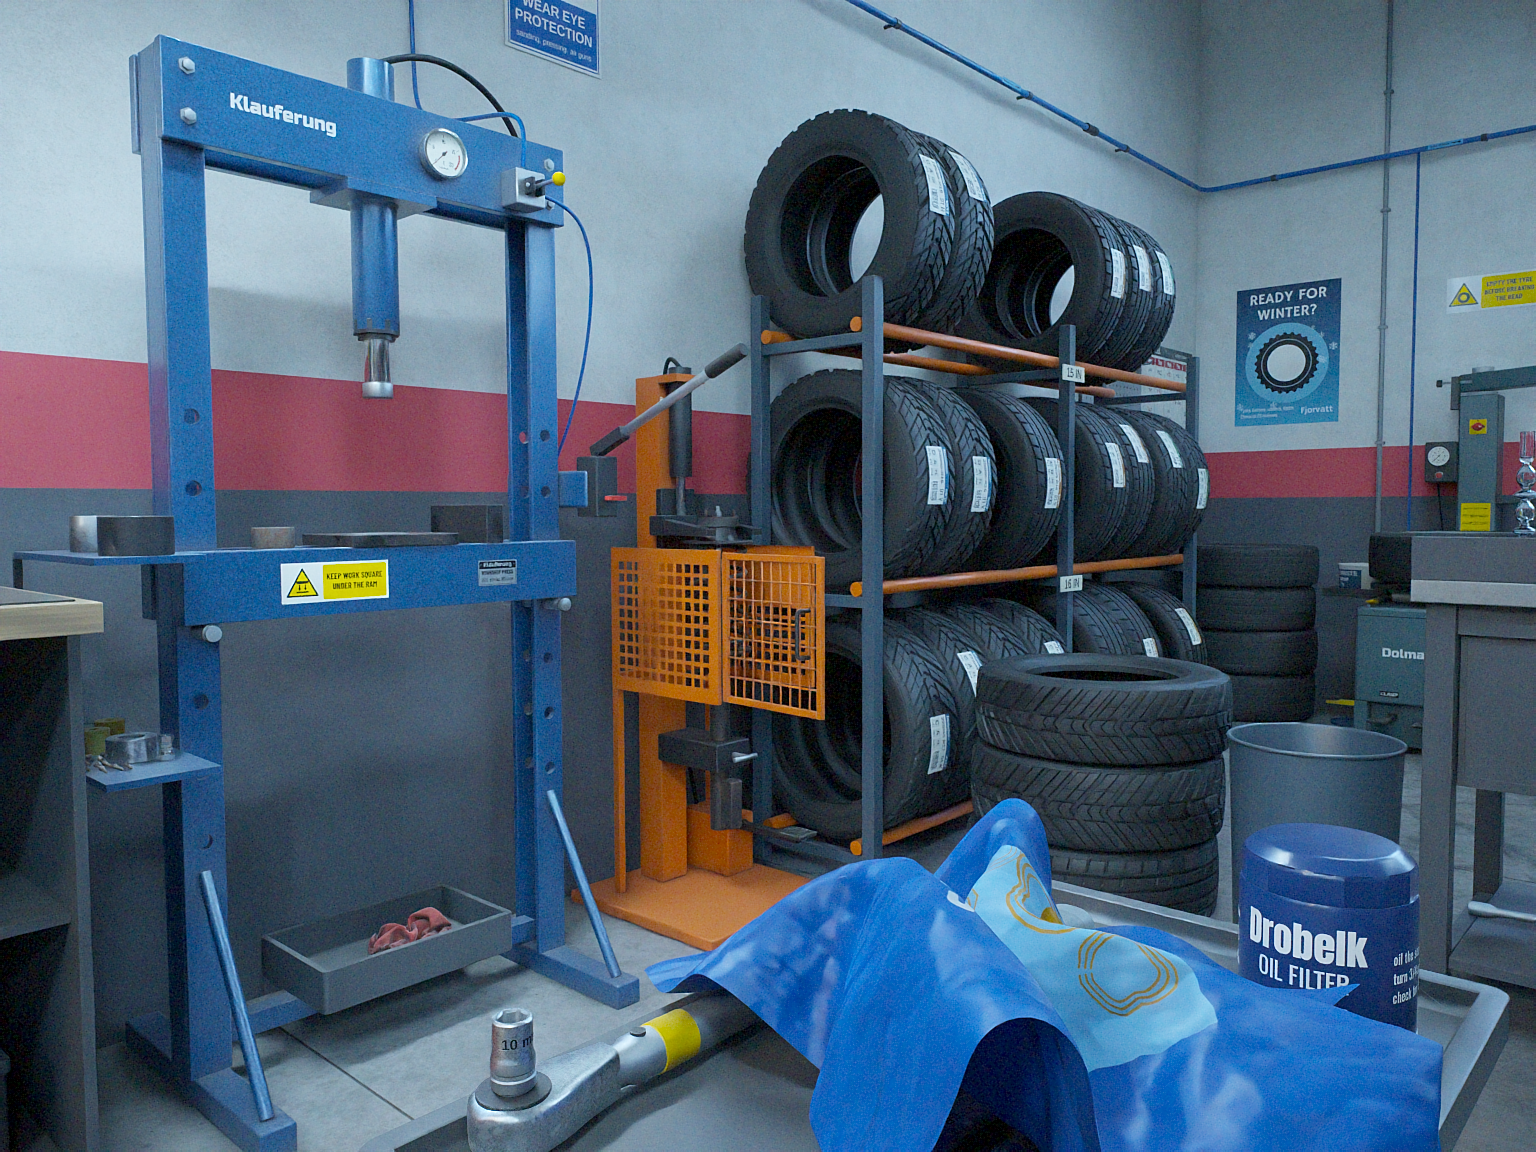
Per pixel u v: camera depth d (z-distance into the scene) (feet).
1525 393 16.273
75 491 6.714
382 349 6.976
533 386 7.750
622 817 9.365
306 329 7.732
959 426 10.176
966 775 10.434
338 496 7.943
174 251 5.996
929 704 9.801
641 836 9.807
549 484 7.878
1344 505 17.966
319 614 6.489
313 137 6.453
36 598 4.829
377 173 6.753
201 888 6.176
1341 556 18.028
